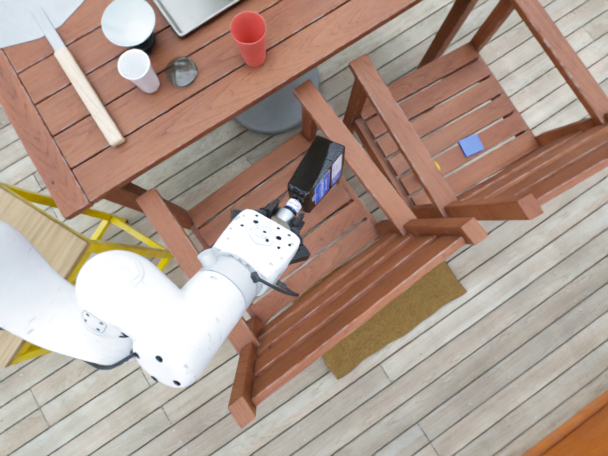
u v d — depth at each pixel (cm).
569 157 70.6
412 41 157.5
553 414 135.2
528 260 143.6
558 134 96.6
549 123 151.9
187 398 136.3
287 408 135.7
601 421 129.8
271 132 148.5
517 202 55.6
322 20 77.6
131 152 73.4
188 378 29.4
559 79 154.8
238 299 35.5
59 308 36.1
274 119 146.2
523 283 142.3
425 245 65.1
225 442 134.1
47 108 74.8
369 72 84.4
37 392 136.7
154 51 76.6
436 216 85.9
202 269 36.9
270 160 103.9
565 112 152.6
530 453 133.0
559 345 138.9
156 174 149.1
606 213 146.3
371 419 135.1
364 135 106.8
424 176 80.8
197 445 133.9
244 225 44.1
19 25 77.3
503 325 140.0
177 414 135.5
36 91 75.4
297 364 53.6
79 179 72.6
